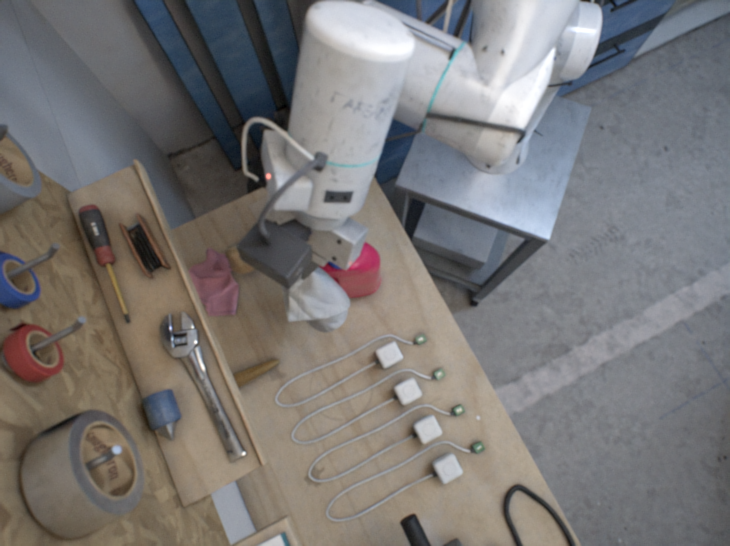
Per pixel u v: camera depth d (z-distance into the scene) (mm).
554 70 806
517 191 1139
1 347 499
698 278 1924
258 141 1925
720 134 2087
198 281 1117
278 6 1418
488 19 459
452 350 1072
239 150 1960
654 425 1783
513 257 1295
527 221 1119
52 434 457
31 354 494
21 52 1003
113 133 1400
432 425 976
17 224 640
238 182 2053
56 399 544
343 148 450
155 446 713
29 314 572
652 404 1803
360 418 1037
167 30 1387
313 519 987
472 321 1890
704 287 1915
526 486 999
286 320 1093
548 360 1848
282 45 1543
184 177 2061
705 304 1897
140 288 787
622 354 1851
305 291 677
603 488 1730
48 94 1039
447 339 1078
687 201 2009
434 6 1098
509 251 1961
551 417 1795
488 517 985
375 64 394
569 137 1174
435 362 1066
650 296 1908
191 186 2050
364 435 1023
